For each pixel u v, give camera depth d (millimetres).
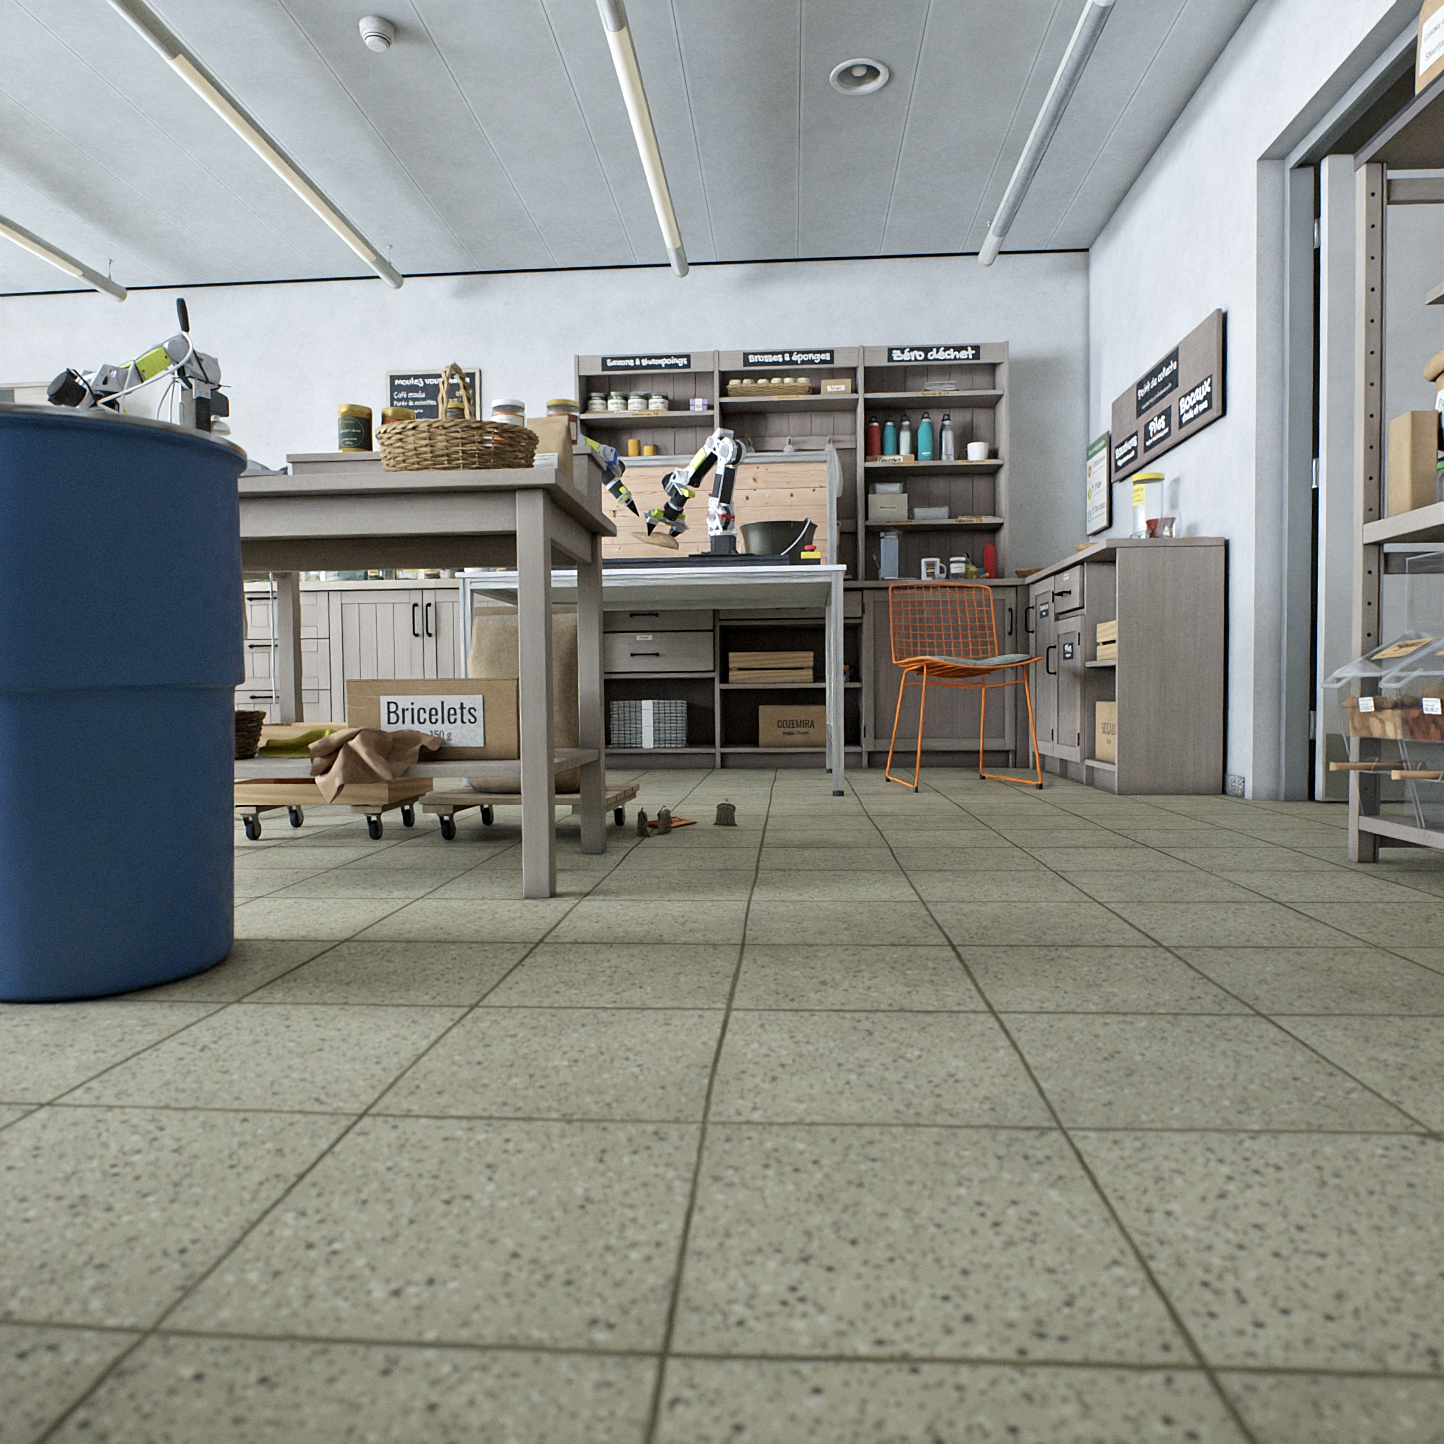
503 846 2391
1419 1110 848
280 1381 526
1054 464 4957
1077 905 1677
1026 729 4598
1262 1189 719
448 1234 671
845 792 3590
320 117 3698
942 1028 1074
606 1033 1069
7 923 1166
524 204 4390
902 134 3860
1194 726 3381
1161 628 3375
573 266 5040
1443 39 1851
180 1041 1052
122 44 3255
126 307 5243
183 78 3176
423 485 1730
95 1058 1002
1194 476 3650
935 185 4256
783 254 4925
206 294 5211
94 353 5265
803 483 4449
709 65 3420
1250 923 1534
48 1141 814
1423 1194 707
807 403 4844
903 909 1662
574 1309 588
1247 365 3213
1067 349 4929
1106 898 1730
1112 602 3746
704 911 1661
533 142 3892
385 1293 604
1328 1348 543
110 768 1184
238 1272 627
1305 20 2813
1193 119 3612
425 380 5137
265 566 2304
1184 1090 899
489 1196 722
